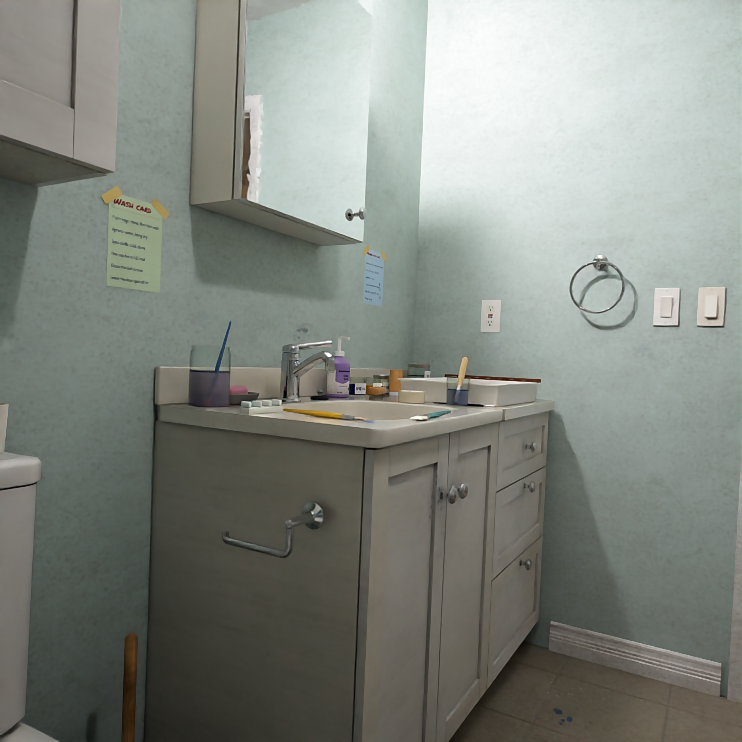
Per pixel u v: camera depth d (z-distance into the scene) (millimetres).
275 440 1106
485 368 2166
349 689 1027
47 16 834
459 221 2216
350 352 1922
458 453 1332
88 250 1118
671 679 1856
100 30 895
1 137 791
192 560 1211
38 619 1069
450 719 1369
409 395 1599
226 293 1432
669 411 1872
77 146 872
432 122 2270
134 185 1197
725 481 1797
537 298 2074
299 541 1079
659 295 1880
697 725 1646
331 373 1700
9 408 1007
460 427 1291
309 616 1068
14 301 1006
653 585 1894
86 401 1129
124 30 1161
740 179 1779
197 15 1307
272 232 1565
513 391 1704
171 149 1271
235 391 1337
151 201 1234
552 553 2049
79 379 1114
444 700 1331
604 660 1952
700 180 1830
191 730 1212
